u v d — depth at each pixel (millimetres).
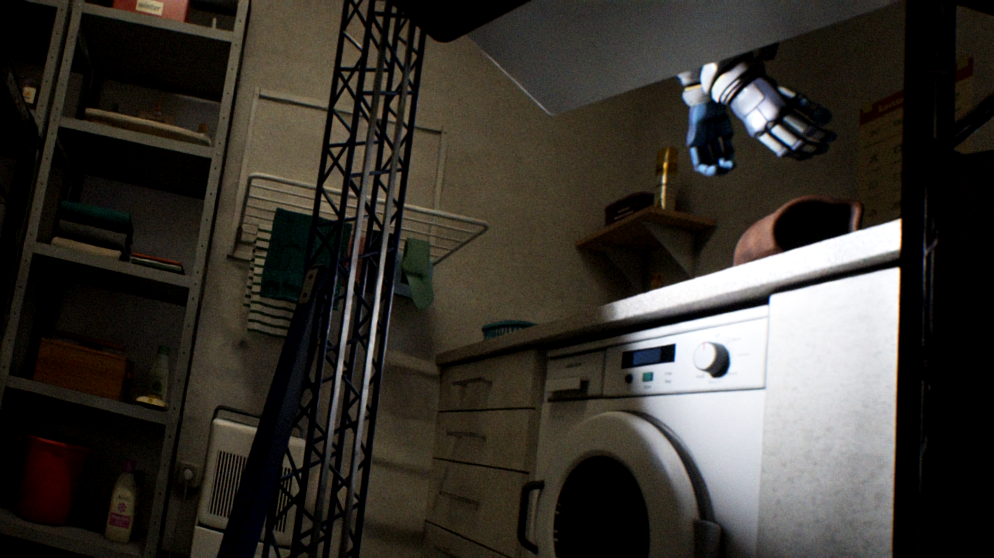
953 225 295
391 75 855
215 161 1808
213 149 1813
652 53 815
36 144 1470
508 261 2159
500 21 823
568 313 2128
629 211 1985
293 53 2289
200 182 2097
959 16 1245
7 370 1749
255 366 2143
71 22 1882
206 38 1922
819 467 782
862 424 740
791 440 825
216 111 2270
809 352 820
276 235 1893
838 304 792
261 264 2055
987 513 252
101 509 2098
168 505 2092
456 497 1742
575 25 799
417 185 2207
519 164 2204
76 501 1861
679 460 1007
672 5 734
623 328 1231
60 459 1784
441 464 1985
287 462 1788
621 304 1184
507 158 2208
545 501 1334
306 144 2242
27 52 2257
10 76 1196
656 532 1005
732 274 936
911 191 318
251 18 2314
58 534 1696
